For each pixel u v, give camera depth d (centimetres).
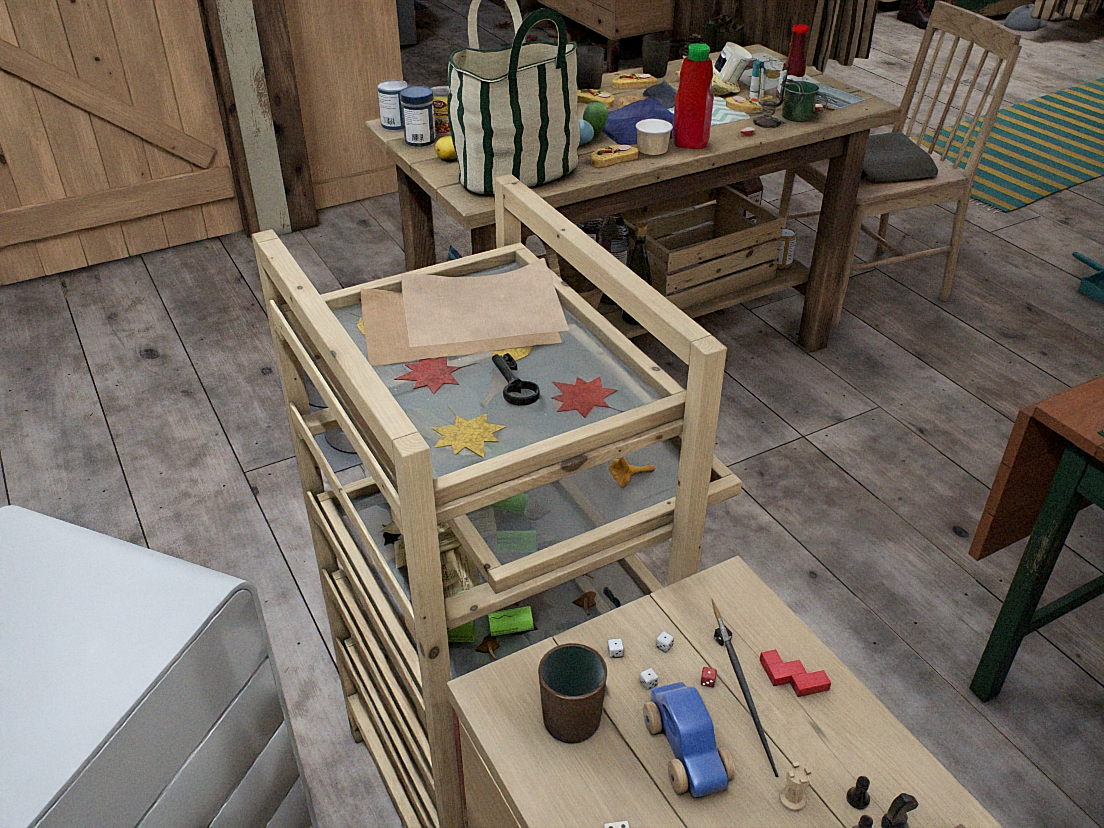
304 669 219.6
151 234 363.8
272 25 337.4
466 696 112.1
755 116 266.0
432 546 109.2
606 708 110.8
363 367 112.3
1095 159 430.9
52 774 101.4
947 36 566.1
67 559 125.2
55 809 100.1
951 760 201.4
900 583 239.1
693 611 121.8
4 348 319.6
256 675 131.0
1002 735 206.1
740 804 101.6
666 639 116.4
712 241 285.0
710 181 259.1
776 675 112.5
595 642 118.1
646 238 286.2
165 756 115.9
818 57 479.7
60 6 311.6
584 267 134.3
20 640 115.0
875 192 303.6
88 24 318.0
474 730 108.6
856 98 276.0
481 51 221.2
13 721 106.4
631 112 263.6
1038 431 178.5
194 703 119.0
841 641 225.4
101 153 340.6
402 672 135.1
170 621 117.2
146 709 110.5
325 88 372.2
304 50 361.0
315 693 214.6
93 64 324.8
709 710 110.5
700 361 115.7
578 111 269.2
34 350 318.7
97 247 356.9
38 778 101.1
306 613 232.2
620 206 249.1
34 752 103.4
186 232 369.8
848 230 292.9
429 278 147.5
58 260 352.7
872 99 275.5
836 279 302.3
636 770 104.7
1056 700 212.7
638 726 108.9
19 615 118.0
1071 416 169.8
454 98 217.7
